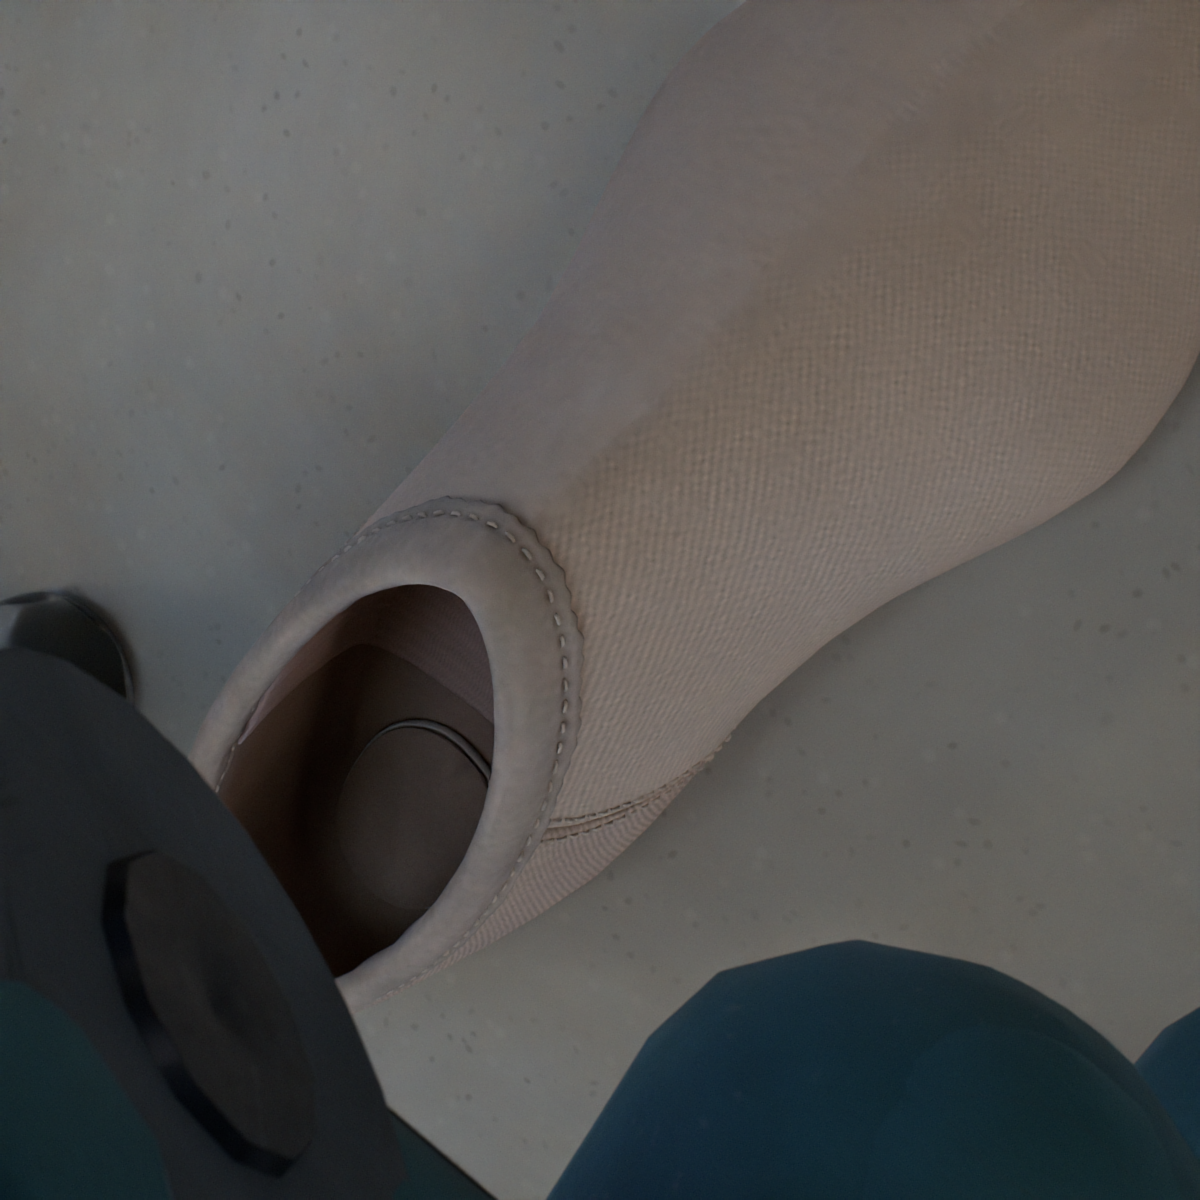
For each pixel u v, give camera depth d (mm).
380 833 379
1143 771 317
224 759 322
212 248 386
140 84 386
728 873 361
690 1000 82
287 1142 51
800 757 348
